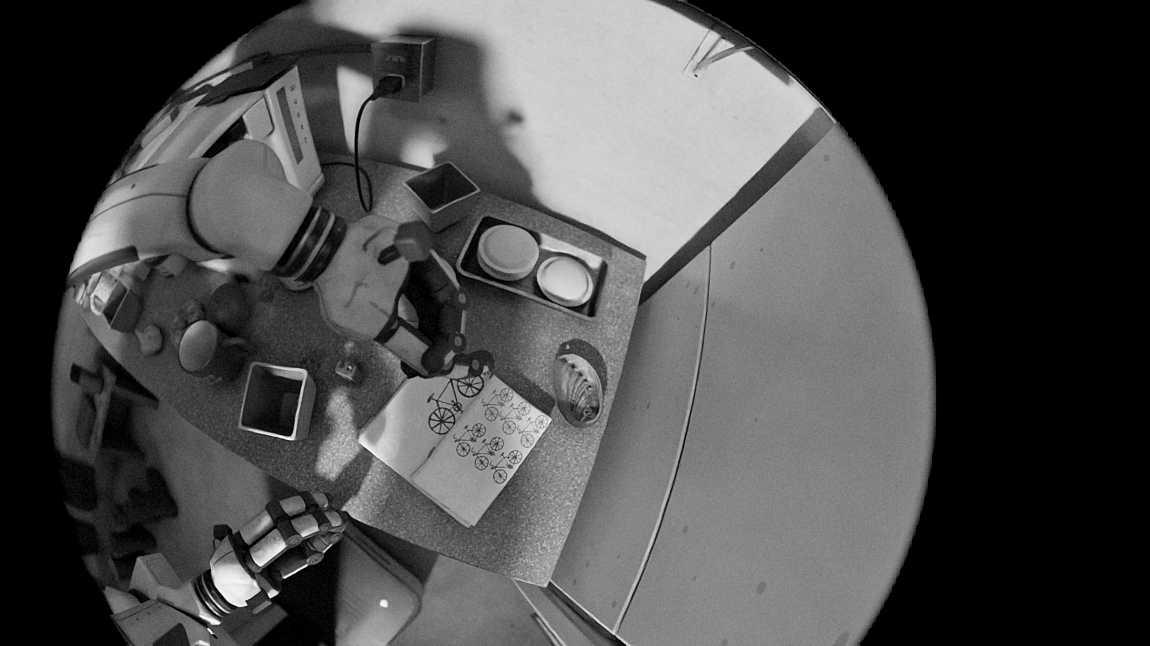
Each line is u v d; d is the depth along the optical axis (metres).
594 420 0.525
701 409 0.365
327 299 0.257
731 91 0.242
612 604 0.362
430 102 0.453
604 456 0.586
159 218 0.135
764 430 0.252
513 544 0.497
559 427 0.539
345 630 0.976
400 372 0.523
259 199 0.187
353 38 0.308
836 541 0.132
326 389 0.503
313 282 0.260
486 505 0.484
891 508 0.089
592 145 0.454
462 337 0.337
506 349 0.551
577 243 0.610
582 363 0.548
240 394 0.480
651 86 0.306
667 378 0.472
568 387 0.548
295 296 0.522
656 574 0.316
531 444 0.511
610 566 0.411
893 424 0.108
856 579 0.096
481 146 0.531
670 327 0.515
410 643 1.225
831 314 0.192
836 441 0.164
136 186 0.101
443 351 0.319
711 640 0.197
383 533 1.309
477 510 0.482
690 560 0.278
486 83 0.393
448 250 0.572
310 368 0.505
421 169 0.628
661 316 0.562
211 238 0.175
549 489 0.519
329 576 1.011
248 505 1.239
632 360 0.626
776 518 0.200
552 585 0.575
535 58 0.326
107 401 0.809
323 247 0.235
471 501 0.485
